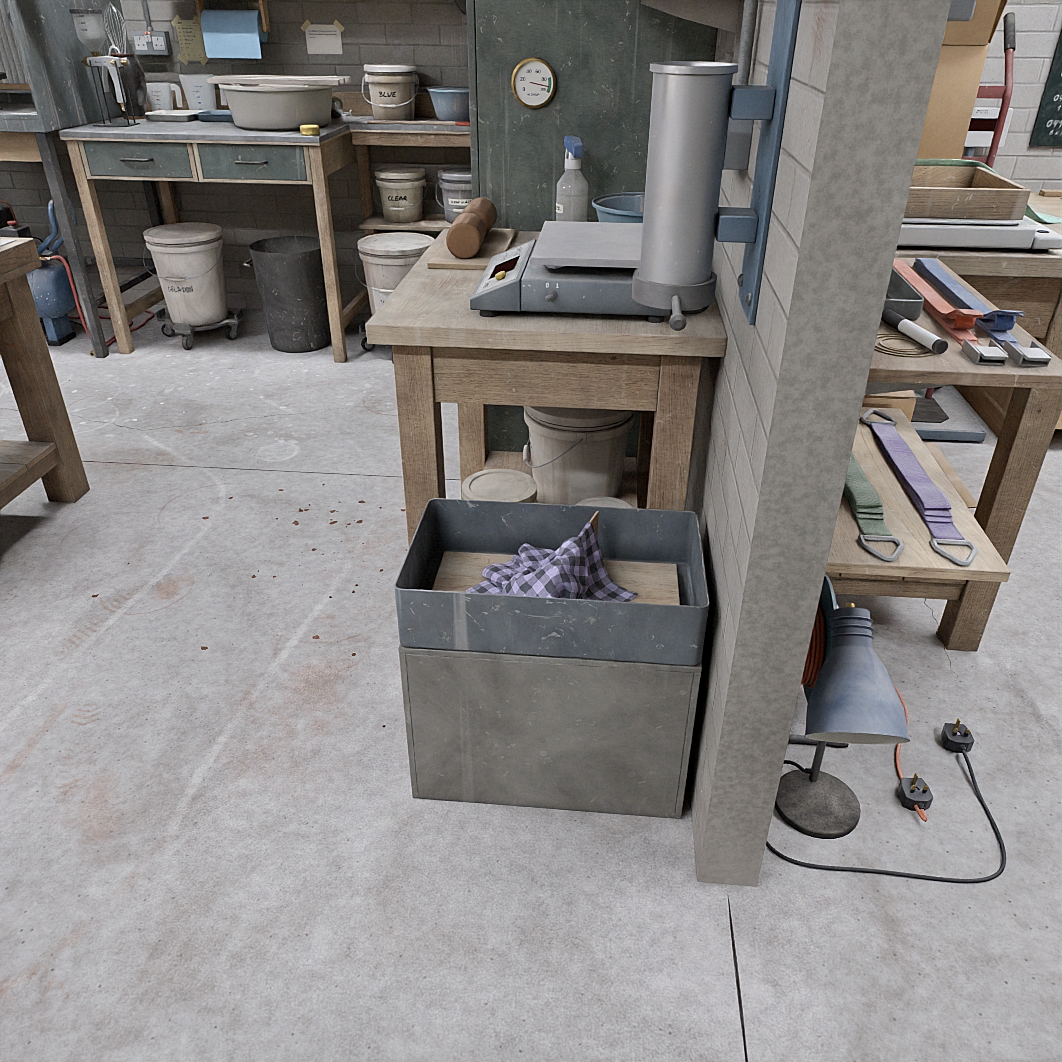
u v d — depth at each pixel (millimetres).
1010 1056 1236
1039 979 1333
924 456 1475
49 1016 1277
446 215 3706
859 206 901
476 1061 1224
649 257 1189
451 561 1623
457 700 1487
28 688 1882
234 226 4020
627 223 1700
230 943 1375
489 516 1637
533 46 1932
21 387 2392
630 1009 1288
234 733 1769
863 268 932
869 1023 1273
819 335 974
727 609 1295
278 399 3257
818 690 1402
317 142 3135
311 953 1361
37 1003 1293
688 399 1551
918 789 1618
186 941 1378
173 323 3640
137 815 1590
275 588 2207
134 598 2167
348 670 1937
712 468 1562
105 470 2757
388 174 3587
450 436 2988
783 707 1259
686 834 1560
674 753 1504
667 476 1634
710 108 1076
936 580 1920
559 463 2020
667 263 1175
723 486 1408
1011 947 1378
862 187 891
